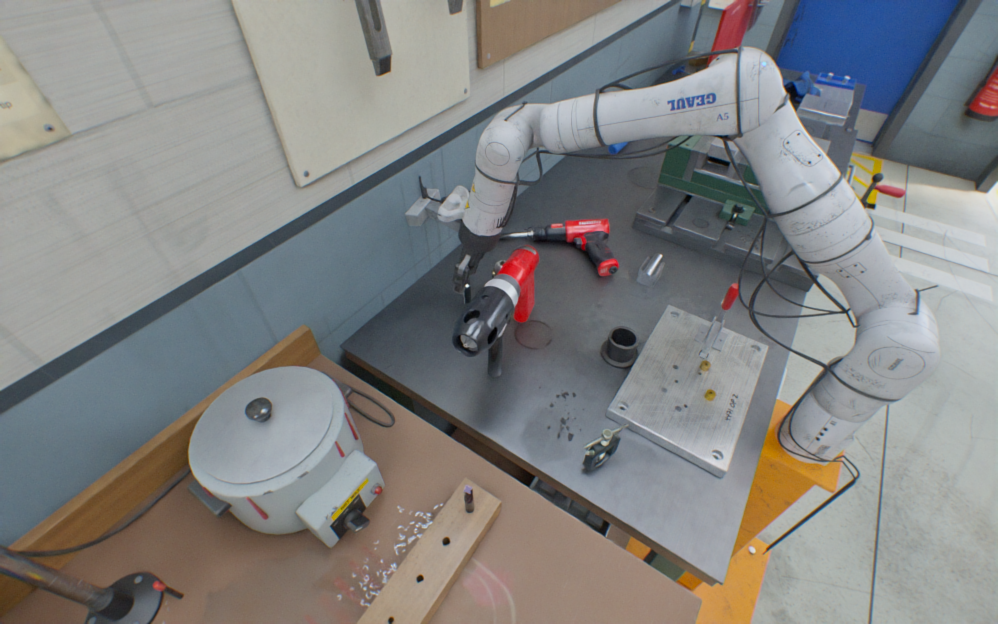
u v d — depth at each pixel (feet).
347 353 2.997
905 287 2.094
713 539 2.179
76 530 1.912
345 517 1.933
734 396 2.645
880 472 5.390
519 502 2.153
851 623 4.340
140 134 1.616
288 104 1.977
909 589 4.548
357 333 3.028
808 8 10.359
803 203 1.913
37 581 1.458
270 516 1.854
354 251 2.743
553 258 3.605
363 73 2.235
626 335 2.922
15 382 1.600
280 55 1.865
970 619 4.381
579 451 2.478
